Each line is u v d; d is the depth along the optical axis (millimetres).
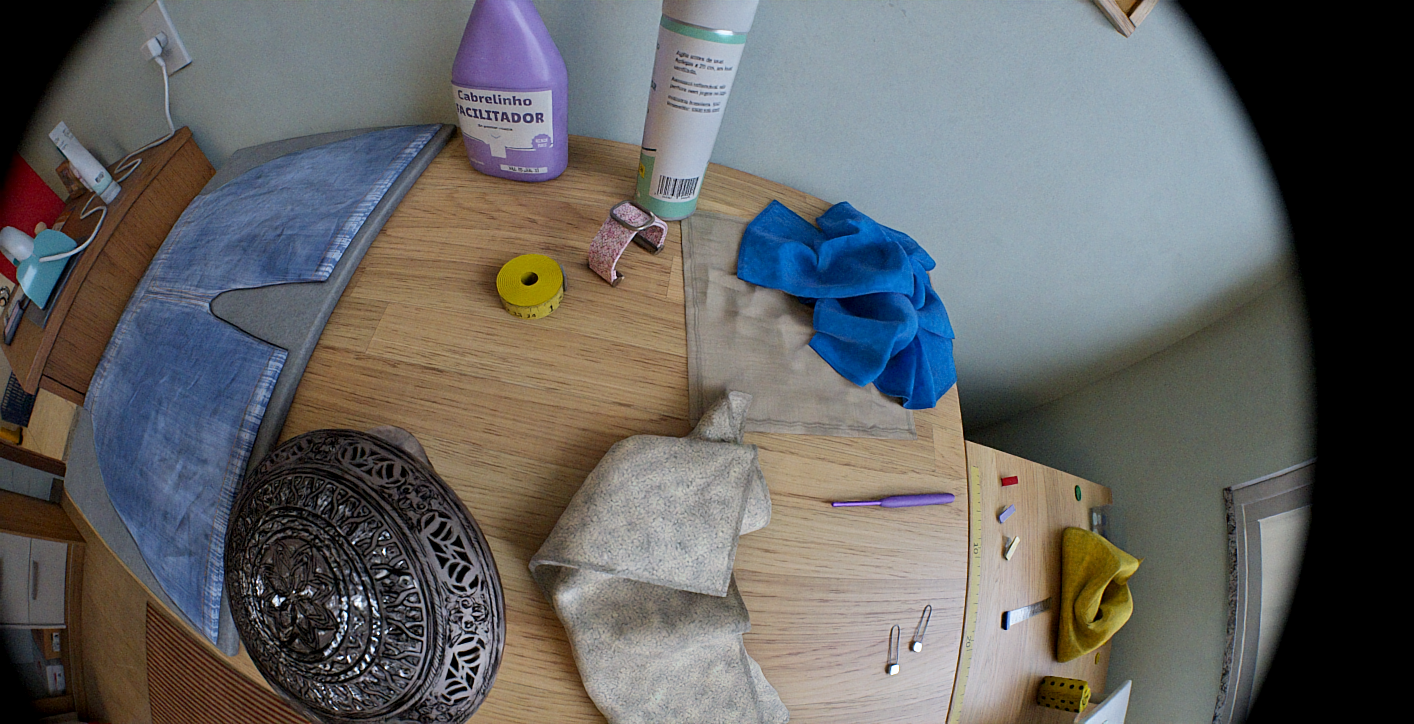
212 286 201
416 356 227
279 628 95
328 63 219
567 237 274
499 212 275
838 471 242
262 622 94
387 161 262
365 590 111
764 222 308
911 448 258
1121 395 380
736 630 168
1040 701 221
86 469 117
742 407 238
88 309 146
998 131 199
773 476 235
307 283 219
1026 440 638
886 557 227
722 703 175
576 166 305
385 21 192
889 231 318
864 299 276
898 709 189
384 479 138
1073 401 509
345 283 232
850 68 213
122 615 475
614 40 235
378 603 111
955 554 235
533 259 243
